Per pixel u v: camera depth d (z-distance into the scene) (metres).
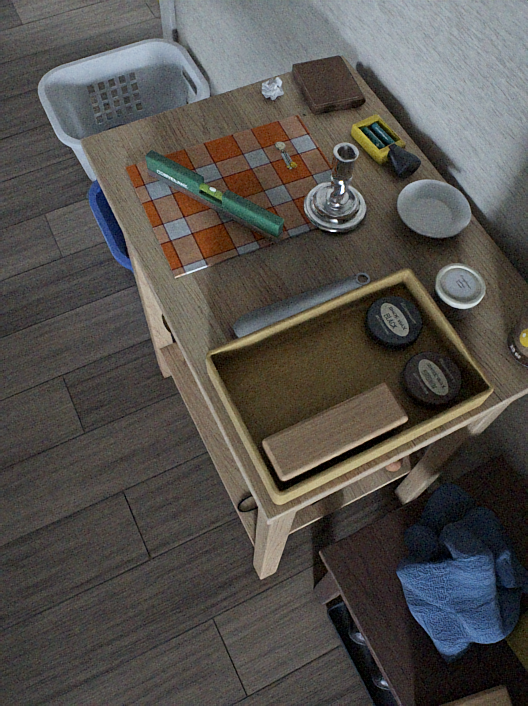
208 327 0.845
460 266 0.844
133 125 1.006
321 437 0.729
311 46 1.232
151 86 2.023
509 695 0.937
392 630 1.006
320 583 1.335
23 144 2.042
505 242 0.935
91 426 1.617
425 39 0.913
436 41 0.893
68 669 1.363
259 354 0.823
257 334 0.792
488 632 0.934
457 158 0.959
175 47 1.907
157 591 1.443
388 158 0.969
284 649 1.396
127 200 0.937
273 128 1.006
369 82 1.096
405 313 0.835
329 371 0.815
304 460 0.716
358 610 1.018
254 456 0.729
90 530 1.500
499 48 0.789
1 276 1.812
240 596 1.444
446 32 0.866
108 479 1.557
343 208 0.922
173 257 0.889
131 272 1.830
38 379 1.671
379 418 0.742
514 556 1.053
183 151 0.978
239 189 0.947
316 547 1.499
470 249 0.916
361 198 0.939
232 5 1.500
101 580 1.450
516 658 0.991
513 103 0.806
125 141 0.990
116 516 1.517
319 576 1.469
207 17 1.684
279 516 0.738
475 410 0.803
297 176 0.962
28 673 1.356
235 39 1.569
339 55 1.150
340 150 0.849
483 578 0.944
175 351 1.531
